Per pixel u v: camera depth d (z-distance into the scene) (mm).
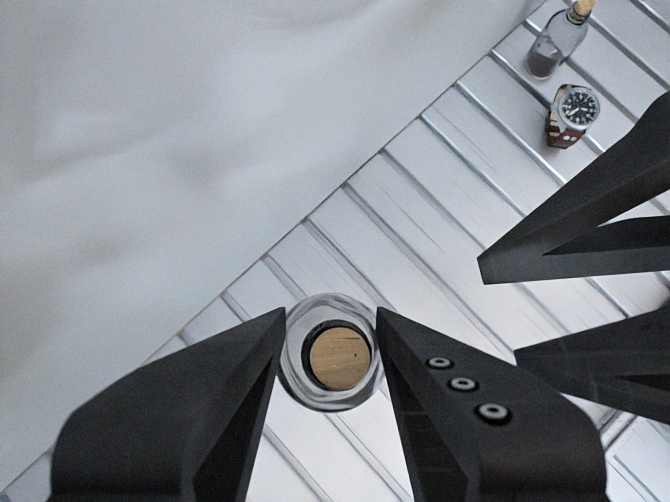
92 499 66
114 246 241
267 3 182
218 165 257
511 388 81
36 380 300
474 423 70
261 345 113
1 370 254
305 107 281
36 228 184
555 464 67
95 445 67
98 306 283
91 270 243
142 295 322
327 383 115
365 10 243
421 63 378
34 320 239
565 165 494
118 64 151
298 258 479
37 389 313
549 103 510
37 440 401
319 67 255
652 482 437
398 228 484
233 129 238
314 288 473
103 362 371
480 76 514
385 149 501
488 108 507
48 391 331
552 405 74
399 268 476
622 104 508
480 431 69
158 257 292
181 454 67
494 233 482
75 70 141
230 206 315
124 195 212
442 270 475
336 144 379
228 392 88
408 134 502
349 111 342
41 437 403
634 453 442
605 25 524
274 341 128
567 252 135
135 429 69
